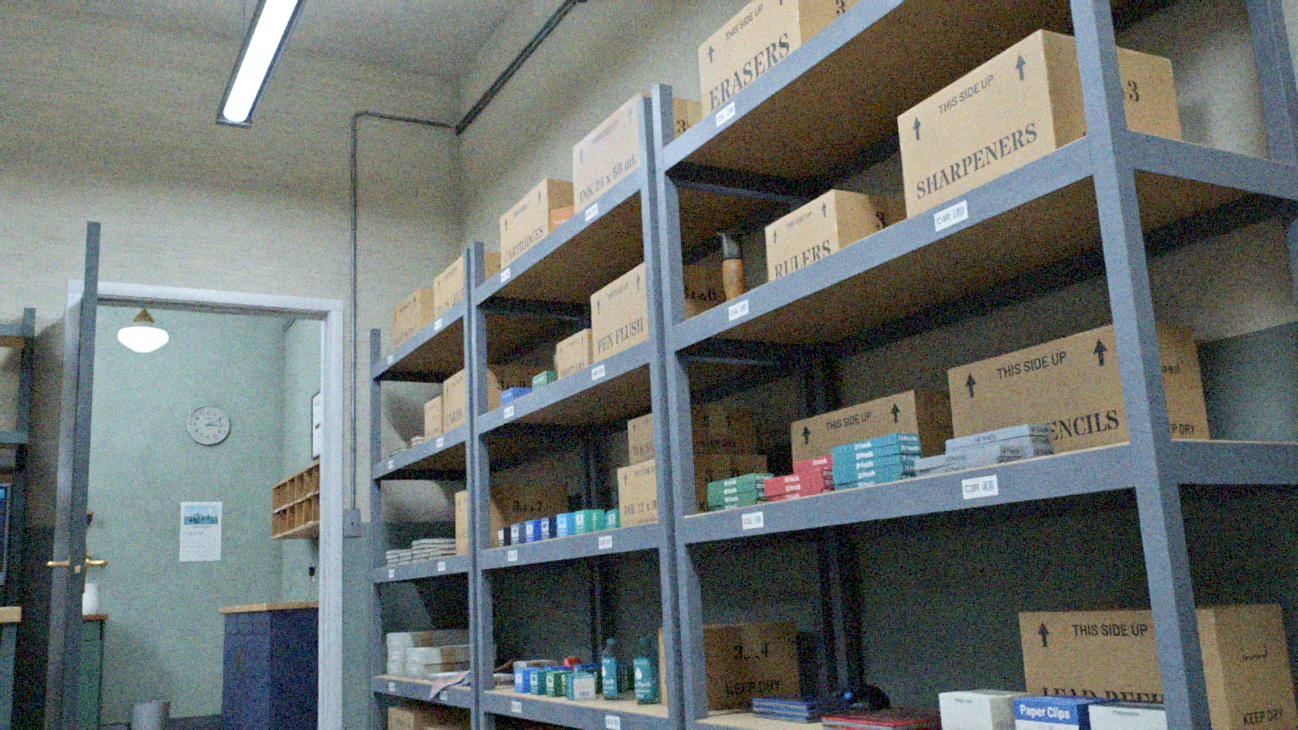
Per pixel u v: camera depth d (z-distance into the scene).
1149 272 1.984
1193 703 1.369
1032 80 1.720
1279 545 1.753
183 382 8.515
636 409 3.557
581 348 3.136
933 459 1.838
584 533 2.884
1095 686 1.774
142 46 4.765
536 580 4.296
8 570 4.111
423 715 4.162
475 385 3.643
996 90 1.788
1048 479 1.573
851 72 2.251
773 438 2.966
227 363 8.692
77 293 4.448
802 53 2.142
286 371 8.814
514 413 3.337
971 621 2.314
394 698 4.725
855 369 2.683
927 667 2.420
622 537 2.691
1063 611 1.836
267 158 4.922
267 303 4.787
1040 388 1.915
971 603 2.317
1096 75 1.534
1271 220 1.791
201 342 8.632
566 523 3.075
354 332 4.932
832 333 2.629
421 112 5.308
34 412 4.307
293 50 5.073
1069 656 1.820
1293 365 1.748
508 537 3.474
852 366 2.694
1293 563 1.732
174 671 8.103
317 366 7.846
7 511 3.935
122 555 8.093
